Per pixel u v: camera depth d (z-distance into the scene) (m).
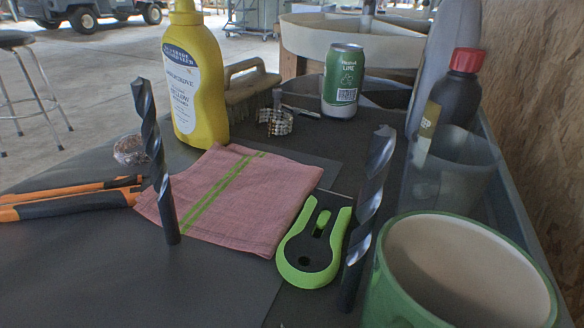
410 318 0.133
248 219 0.301
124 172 0.369
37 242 0.266
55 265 0.249
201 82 0.370
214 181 0.353
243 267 0.256
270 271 0.254
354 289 0.211
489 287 0.179
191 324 0.213
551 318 0.128
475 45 0.387
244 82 0.546
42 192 0.306
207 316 0.218
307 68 1.439
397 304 0.138
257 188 0.345
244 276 0.249
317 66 1.417
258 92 0.541
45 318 0.212
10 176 1.787
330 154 0.432
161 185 0.244
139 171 0.372
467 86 0.327
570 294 0.272
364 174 0.391
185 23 0.353
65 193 0.313
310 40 0.743
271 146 0.442
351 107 0.521
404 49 0.691
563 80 0.375
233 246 0.272
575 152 0.315
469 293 0.192
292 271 0.237
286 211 0.306
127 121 2.507
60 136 2.234
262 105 0.574
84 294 0.228
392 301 0.141
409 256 0.200
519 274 0.160
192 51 0.354
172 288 0.237
